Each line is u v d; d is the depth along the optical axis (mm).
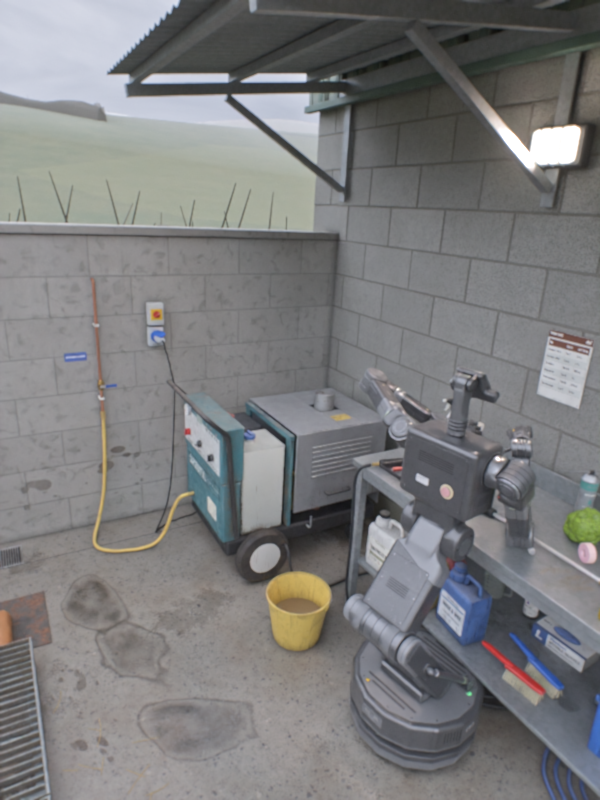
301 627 2464
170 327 3294
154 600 2818
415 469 1842
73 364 3081
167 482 3621
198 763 1996
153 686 2310
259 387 3740
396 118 3013
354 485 2534
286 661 2480
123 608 2749
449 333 2860
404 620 1782
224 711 2213
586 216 2127
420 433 1807
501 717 2249
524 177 2347
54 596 2802
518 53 2199
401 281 3148
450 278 2806
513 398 2546
